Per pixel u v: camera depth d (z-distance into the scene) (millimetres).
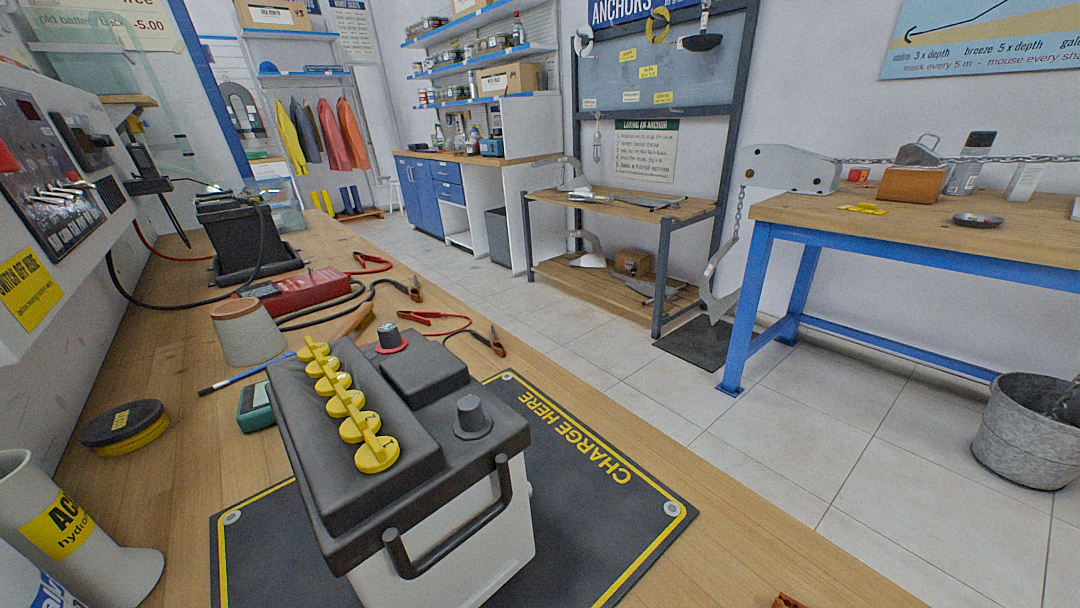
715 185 2191
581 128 2817
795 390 1749
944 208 1204
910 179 1259
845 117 1651
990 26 1278
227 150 1552
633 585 300
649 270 2740
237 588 313
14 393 428
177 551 348
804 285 1913
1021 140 1315
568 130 2923
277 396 262
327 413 242
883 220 1130
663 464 401
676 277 2617
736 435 1536
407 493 208
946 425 1518
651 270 2765
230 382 571
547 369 560
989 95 1335
